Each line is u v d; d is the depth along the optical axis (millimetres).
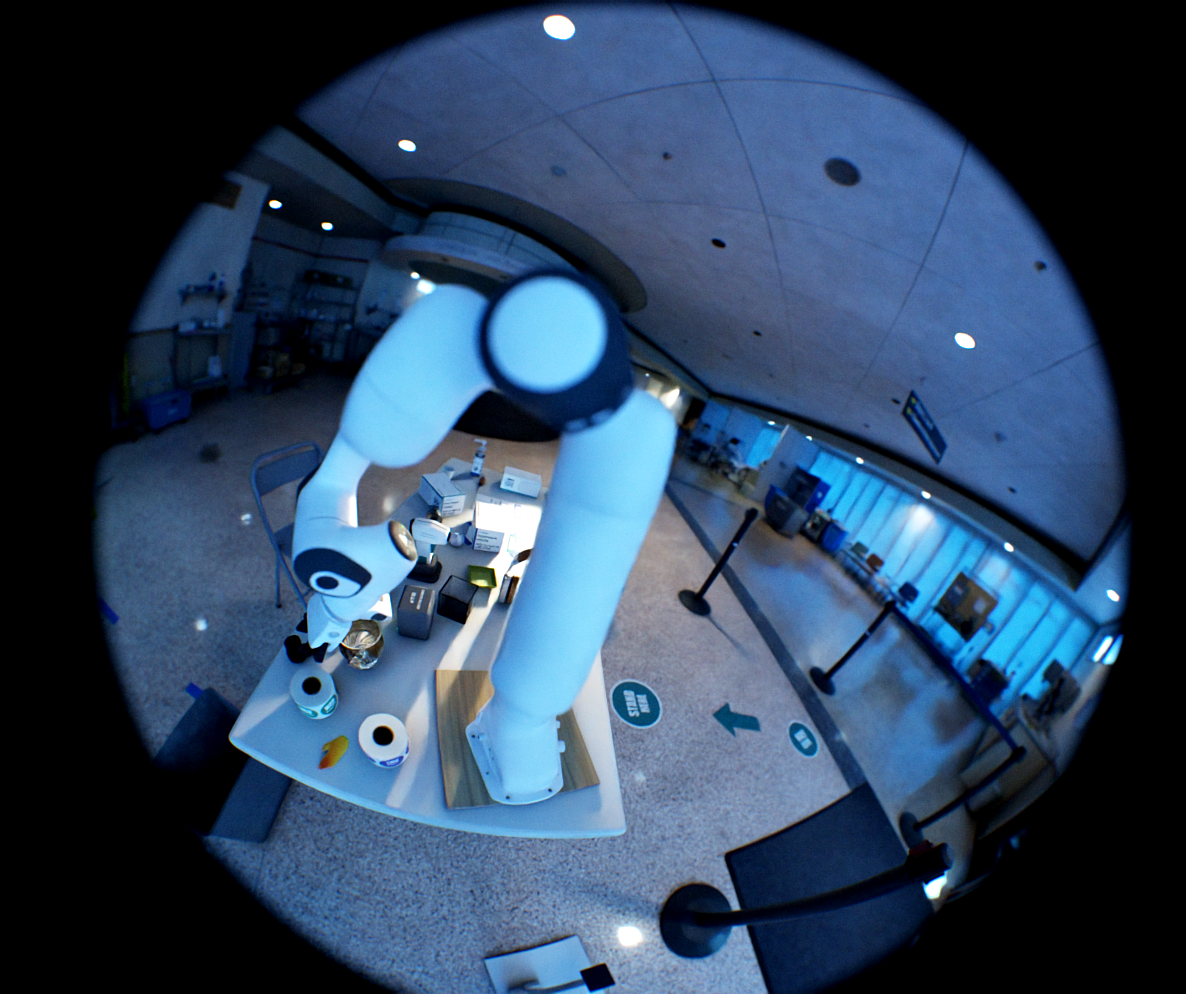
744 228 1961
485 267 3284
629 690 1592
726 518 5894
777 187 1257
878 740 1712
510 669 274
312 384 3386
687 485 7016
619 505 266
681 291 4299
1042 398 916
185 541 744
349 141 1049
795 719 1759
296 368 2873
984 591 3431
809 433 8805
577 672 295
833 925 427
